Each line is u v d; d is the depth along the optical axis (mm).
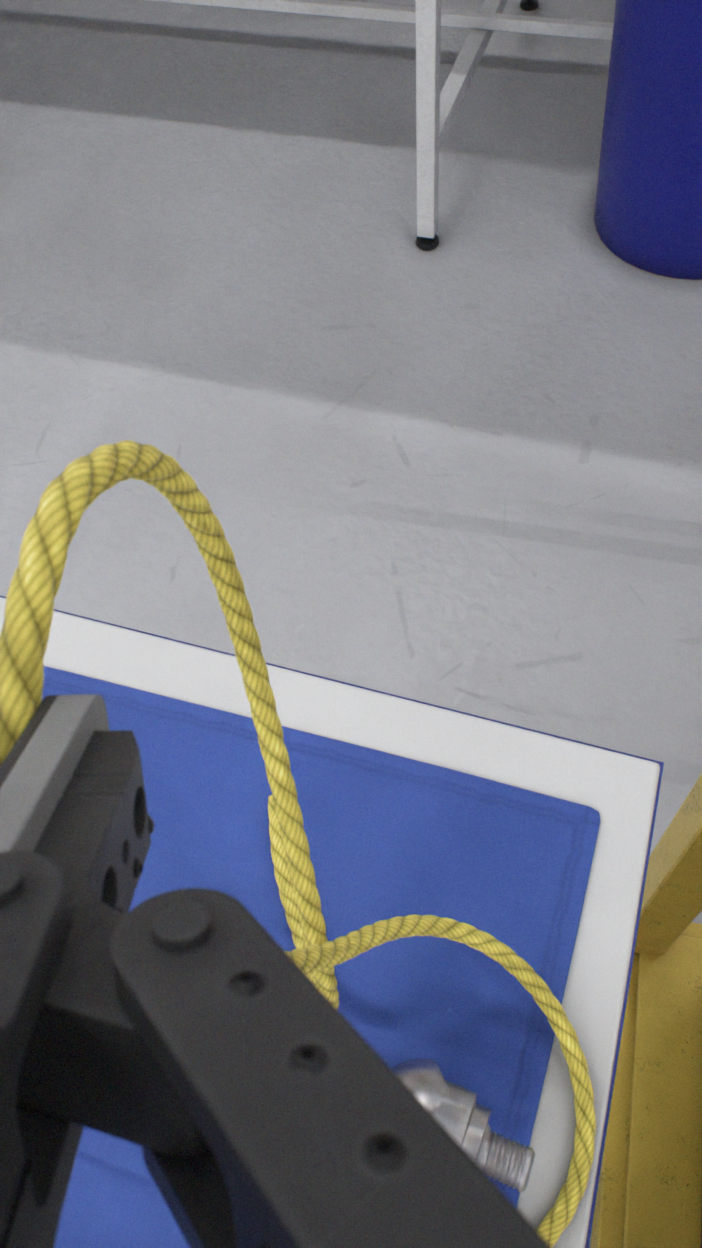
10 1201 70
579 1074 294
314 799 357
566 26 1602
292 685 386
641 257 1543
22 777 106
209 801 360
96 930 88
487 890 334
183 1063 68
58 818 105
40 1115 87
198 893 85
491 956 299
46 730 116
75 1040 81
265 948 78
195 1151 82
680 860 597
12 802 101
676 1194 684
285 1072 67
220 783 364
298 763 366
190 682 390
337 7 1693
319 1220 57
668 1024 745
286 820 230
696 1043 737
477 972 319
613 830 344
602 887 333
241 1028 71
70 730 116
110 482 141
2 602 419
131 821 114
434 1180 59
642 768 356
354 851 345
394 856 343
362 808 354
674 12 1229
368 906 334
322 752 368
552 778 356
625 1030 756
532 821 346
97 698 125
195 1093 67
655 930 727
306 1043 69
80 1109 84
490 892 333
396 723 373
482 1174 59
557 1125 294
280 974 76
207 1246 75
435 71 1377
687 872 611
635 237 1525
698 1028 742
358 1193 58
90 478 135
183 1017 72
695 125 1324
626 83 1367
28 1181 75
